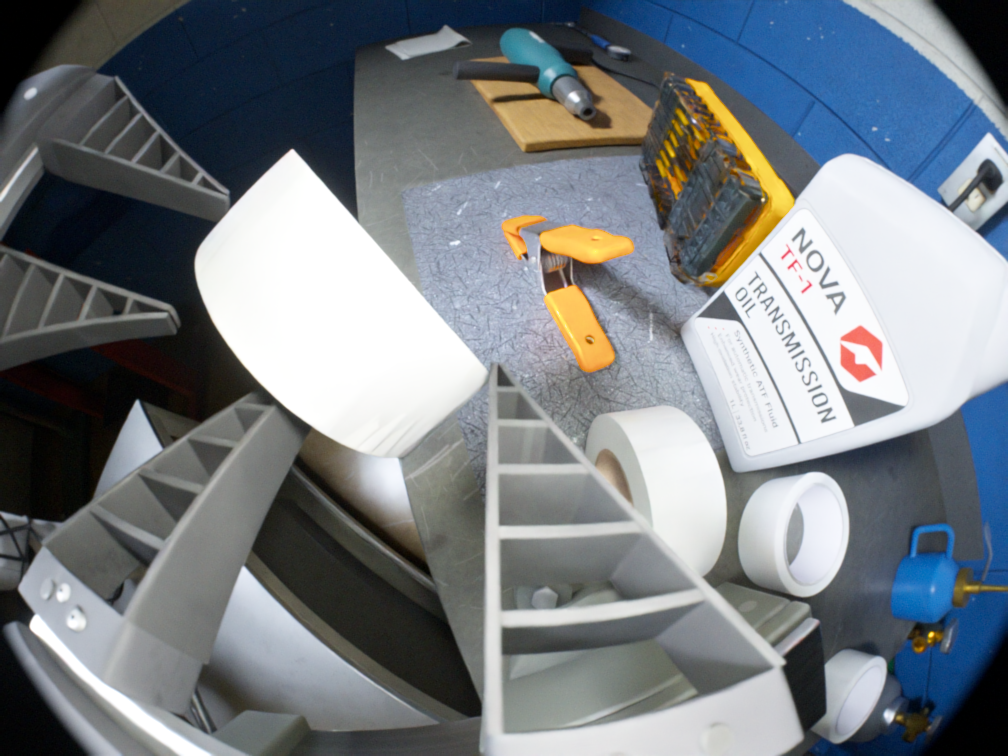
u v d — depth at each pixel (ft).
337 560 2.359
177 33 0.940
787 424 0.544
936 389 0.213
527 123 1.190
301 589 2.231
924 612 0.365
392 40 1.948
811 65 0.773
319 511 2.794
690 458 0.441
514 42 1.221
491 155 1.182
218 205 0.256
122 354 2.220
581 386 0.837
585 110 1.139
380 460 3.471
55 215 1.253
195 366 3.626
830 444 0.432
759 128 1.304
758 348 0.598
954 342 0.176
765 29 0.859
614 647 0.533
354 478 3.387
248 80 1.769
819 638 0.285
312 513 2.782
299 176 0.192
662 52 1.625
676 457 0.444
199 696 0.336
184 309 3.812
